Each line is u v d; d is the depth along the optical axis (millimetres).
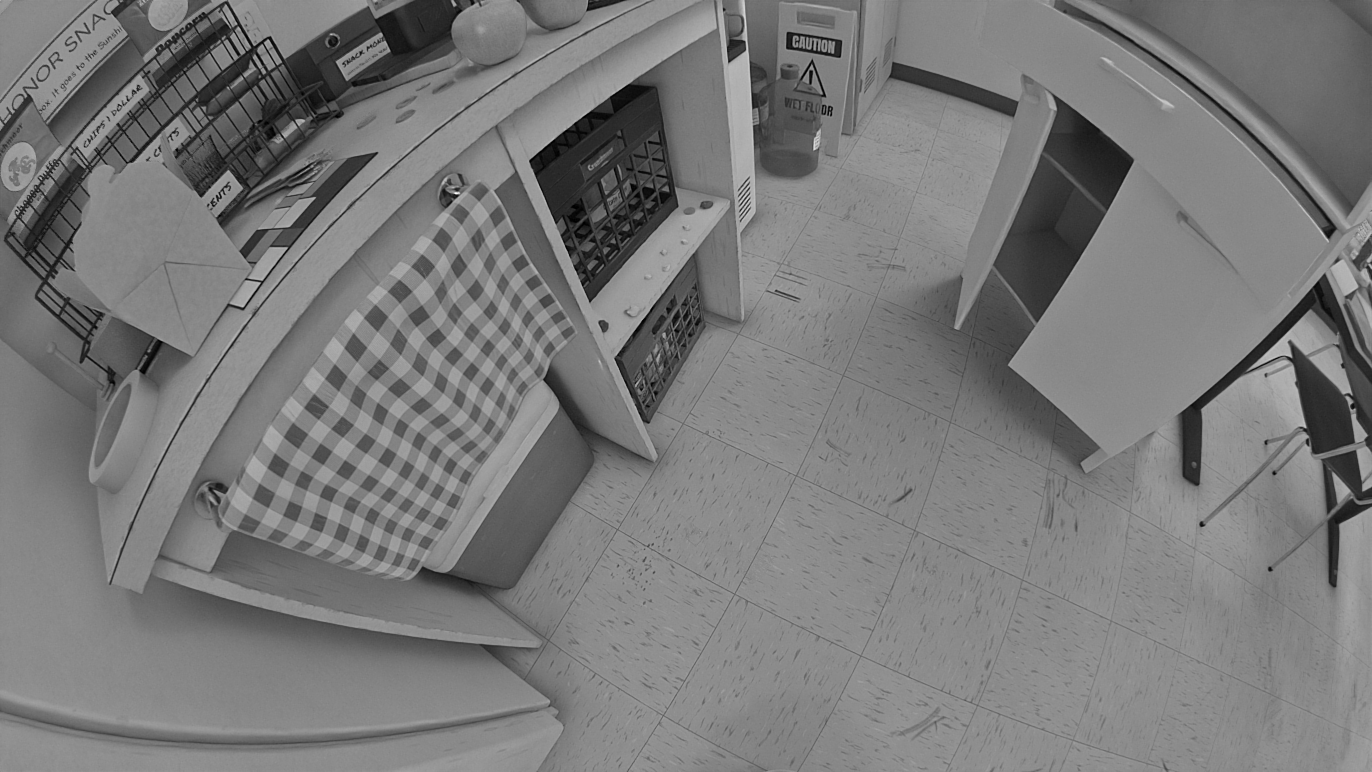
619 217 923
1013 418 1042
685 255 856
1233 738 465
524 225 515
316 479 308
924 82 1870
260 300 240
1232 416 882
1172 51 341
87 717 89
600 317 811
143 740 128
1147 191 442
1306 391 458
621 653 935
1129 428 729
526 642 889
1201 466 852
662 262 854
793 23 1261
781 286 1328
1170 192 379
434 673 643
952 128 1675
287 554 437
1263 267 260
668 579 998
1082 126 777
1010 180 732
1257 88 265
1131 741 605
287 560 424
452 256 347
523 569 1034
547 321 499
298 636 437
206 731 190
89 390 354
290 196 316
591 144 635
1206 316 451
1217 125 247
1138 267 536
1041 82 523
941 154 1578
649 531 1054
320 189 300
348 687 425
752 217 1486
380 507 380
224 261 233
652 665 916
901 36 1716
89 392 355
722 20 579
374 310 304
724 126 762
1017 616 830
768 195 1534
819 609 923
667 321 1055
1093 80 417
